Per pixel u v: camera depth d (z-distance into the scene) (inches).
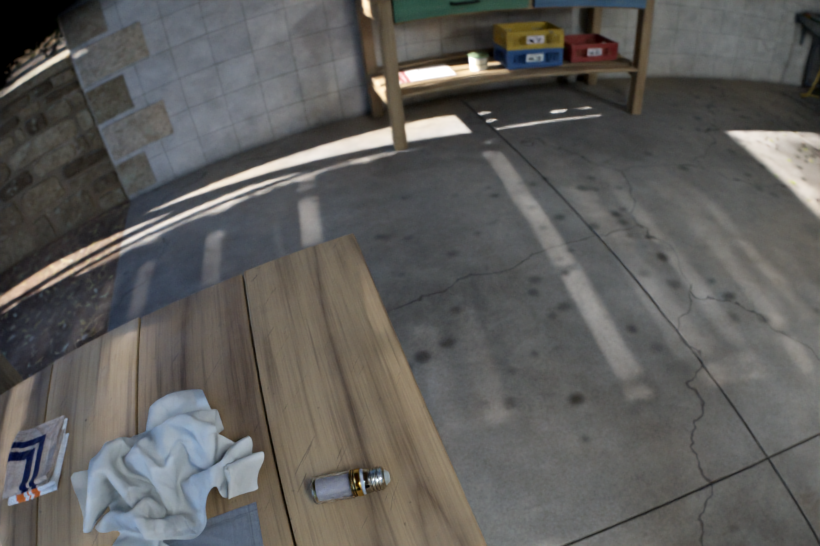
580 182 87.17
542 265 76.00
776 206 85.98
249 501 23.67
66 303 80.08
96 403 26.91
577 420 63.17
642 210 83.12
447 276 75.25
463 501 23.41
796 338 69.44
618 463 60.41
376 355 27.34
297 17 78.02
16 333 77.98
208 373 27.38
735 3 97.17
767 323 70.70
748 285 74.48
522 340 69.06
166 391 26.97
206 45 74.80
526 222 81.18
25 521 23.38
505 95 107.36
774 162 95.10
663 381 65.68
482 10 72.45
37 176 77.92
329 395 26.25
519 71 89.01
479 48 98.61
